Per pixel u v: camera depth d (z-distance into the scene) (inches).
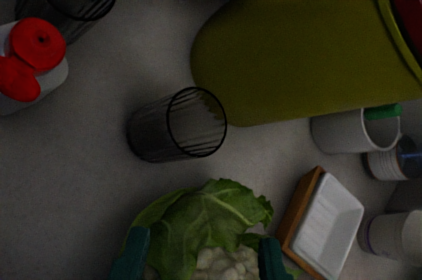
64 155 17.55
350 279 25.54
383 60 13.46
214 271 14.36
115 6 19.47
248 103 19.23
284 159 23.83
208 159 21.20
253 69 17.63
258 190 22.63
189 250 14.35
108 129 18.66
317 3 14.23
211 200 17.51
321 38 14.51
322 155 25.45
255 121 20.54
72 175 17.63
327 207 23.92
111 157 18.59
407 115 26.90
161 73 20.34
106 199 18.27
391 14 12.29
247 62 17.70
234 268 14.44
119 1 19.60
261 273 9.98
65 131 17.67
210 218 16.09
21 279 16.20
